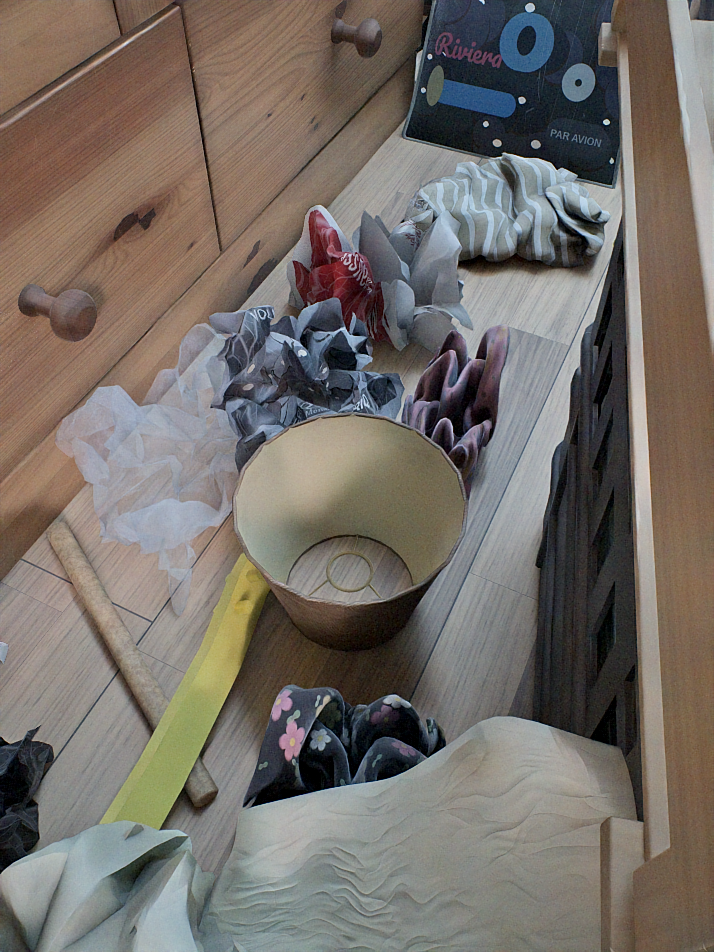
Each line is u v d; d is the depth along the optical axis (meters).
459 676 0.566
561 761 0.265
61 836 0.498
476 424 0.661
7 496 0.580
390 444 0.566
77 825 0.502
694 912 0.105
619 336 0.387
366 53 0.770
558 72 0.902
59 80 0.490
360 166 0.968
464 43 0.928
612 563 0.330
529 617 0.596
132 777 0.471
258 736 0.538
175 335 0.714
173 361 0.727
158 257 0.644
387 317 0.728
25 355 0.542
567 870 0.248
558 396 0.739
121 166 0.563
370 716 0.480
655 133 0.208
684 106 0.184
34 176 0.492
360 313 0.718
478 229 0.833
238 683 0.561
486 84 0.939
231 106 0.663
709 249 0.150
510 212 0.862
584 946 0.232
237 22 0.629
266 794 0.480
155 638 0.582
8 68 0.447
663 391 0.160
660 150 0.199
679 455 0.143
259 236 0.793
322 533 0.630
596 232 0.837
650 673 0.177
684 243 0.162
